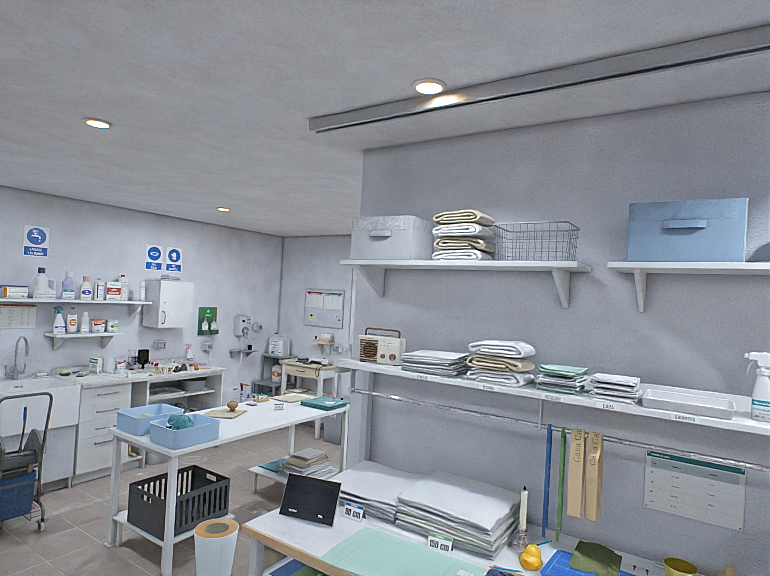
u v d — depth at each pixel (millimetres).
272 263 6842
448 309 2301
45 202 4489
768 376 1480
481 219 2014
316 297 6595
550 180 2061
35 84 1957
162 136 2555
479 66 1603
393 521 1977
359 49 1535
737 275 1695
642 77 1618
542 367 1833
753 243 1674
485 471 2173
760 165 1671
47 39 1581
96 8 1385
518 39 1426
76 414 4214
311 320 6630
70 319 4572
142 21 1441
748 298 1676
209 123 2310
